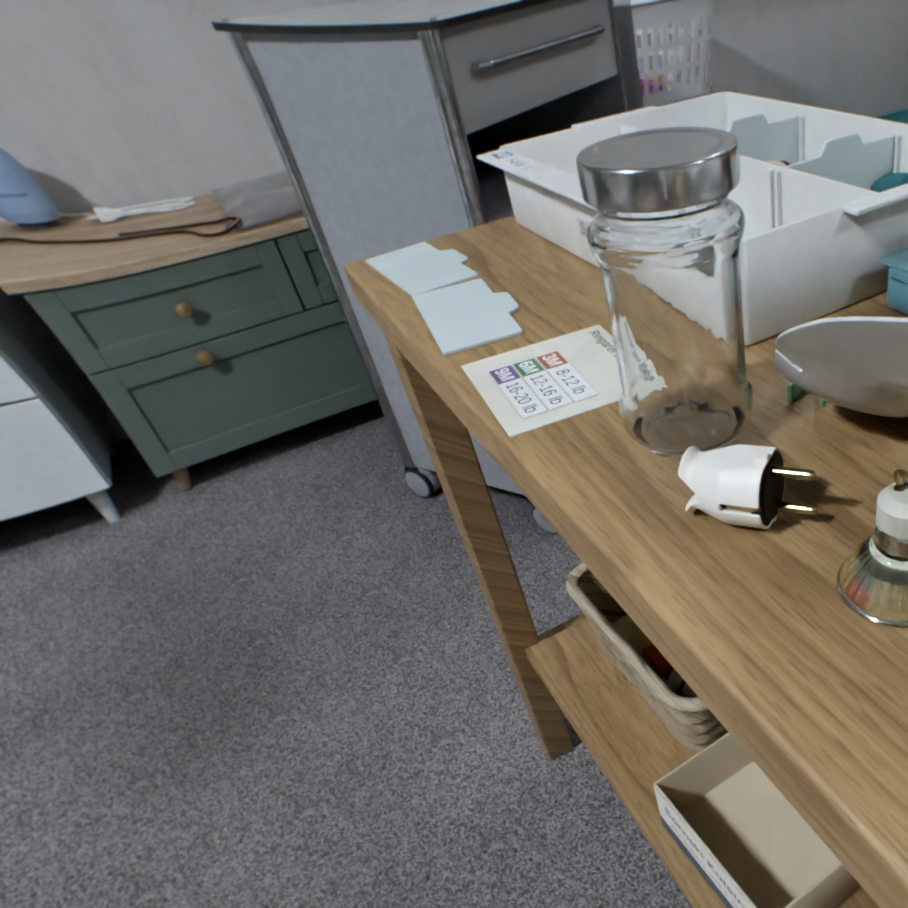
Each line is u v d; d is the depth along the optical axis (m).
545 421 0.445
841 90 2.695
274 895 1.020
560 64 1.208
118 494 1.834
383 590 1.476
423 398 0.753
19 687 1.368
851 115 0.657
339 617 1.429
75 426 1.634
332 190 1.249
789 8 2.439
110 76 1.716
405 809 1.105
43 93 1.691
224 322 1.639
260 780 1.165
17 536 1.733
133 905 1.032
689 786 0.780
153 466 1.705
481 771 1.143
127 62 1.718
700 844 0.692
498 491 1.693
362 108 1.118
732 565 0.337
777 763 0.275
